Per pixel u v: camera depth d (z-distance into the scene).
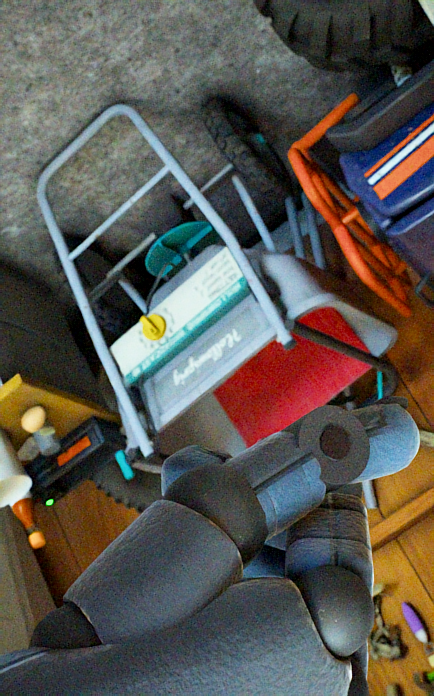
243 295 2.038
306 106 2.526
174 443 2.309
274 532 0.239
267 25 2.255
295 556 0.237
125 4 2.041
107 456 2.408
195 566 0.219
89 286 2.387
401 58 1.878
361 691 0.233
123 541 0.225
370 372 2.664
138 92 2.243
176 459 0.285
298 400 2.324
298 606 0.223
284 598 0.223
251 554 0.233
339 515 0.252
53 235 2.252
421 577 2.491
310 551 0.237
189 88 2.301
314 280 2.024
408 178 1.848
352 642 0.225
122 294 2.506
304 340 2.326
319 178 2.088
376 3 1.787
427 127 1.855
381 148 1.885
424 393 2.590
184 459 0.285
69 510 2.955
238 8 2.180
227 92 2.365
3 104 2.104
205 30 2.187
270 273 2.033
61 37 2.036
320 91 2.505
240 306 2.051
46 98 2.142
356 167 1.898
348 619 0.224
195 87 2.307
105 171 2.393
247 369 2.376
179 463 0.284
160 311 2.105
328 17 1.818
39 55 2.047
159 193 2.540
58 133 2.234
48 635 0.214
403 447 0.252
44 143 2.239
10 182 2.286
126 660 0.206
